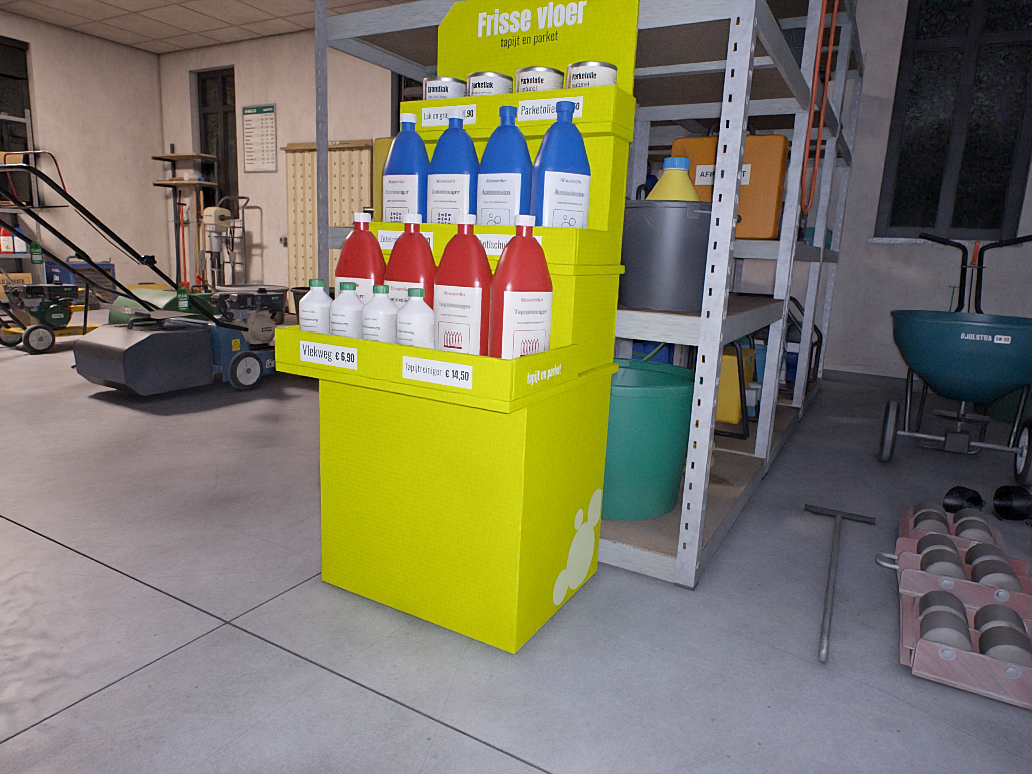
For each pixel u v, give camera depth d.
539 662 1.278
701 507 1.539
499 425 1.236
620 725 1.118
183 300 3.061
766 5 1.436
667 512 1.853
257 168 6.818
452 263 1.270
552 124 1.301
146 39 6.779
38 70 6.359
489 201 1.376
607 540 1.677
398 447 1.367
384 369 1.224
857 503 2.207
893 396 4.042
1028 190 3.794
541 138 1.455
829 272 4.063
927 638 1.277
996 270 3.922
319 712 1.116
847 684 1.255
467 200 1.415
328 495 1.491
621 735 1.095
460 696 1.171
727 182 1.406
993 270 3.929
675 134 3.399
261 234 6.942
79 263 6.337
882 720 1.160
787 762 1.053
